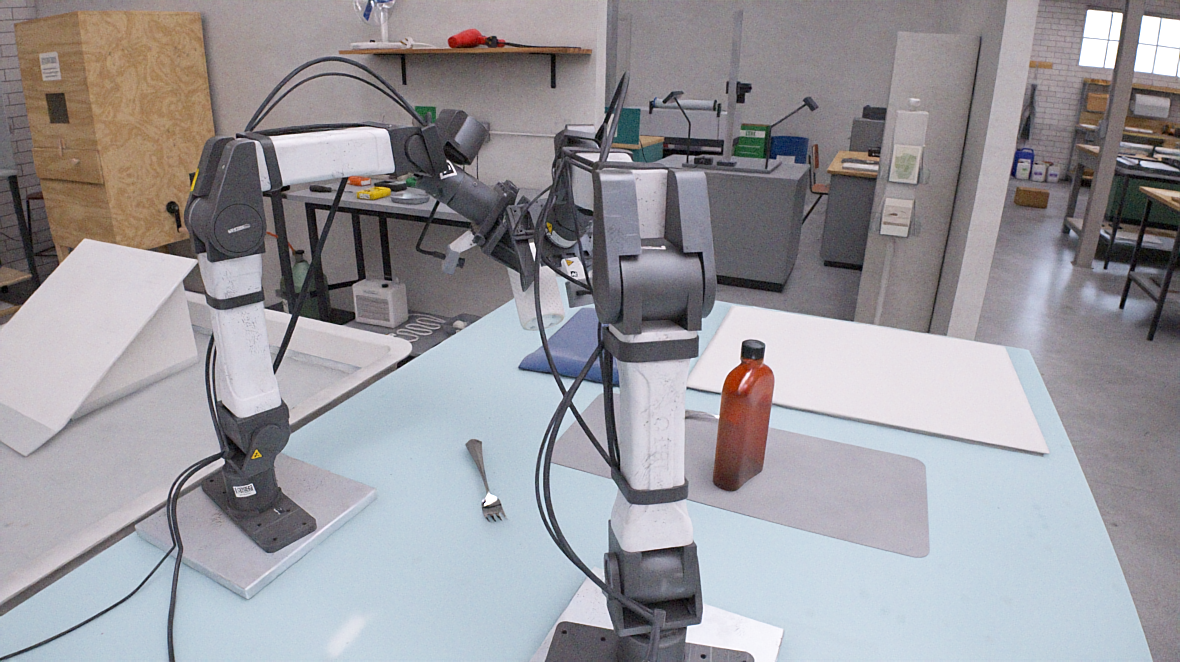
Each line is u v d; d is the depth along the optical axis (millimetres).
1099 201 5032
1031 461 993
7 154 3750
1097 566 764
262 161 713
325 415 1110
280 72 3435
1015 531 836
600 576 747
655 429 547
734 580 765
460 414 1121
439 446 1027
